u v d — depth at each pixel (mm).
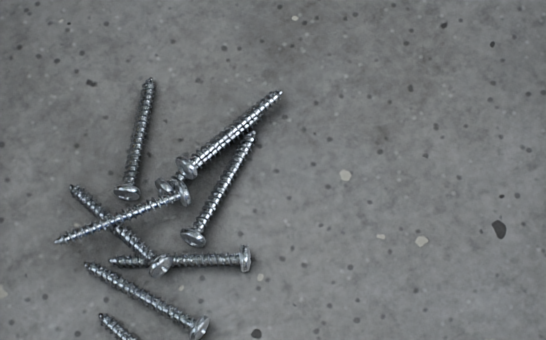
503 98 417
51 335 383
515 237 398
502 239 398
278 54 421
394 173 406
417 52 422
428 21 427
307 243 396
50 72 417
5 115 411
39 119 411
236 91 416
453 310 389
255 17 426
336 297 390
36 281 390
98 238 395
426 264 394
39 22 424
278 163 406
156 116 412
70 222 397
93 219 398
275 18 426
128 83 416
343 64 420
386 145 409
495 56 422
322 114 413
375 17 427
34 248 394
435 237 398
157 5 427
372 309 388
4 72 417
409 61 421
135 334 384
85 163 405
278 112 413
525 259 395
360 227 398
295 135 410
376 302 389
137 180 403
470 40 425
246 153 403
